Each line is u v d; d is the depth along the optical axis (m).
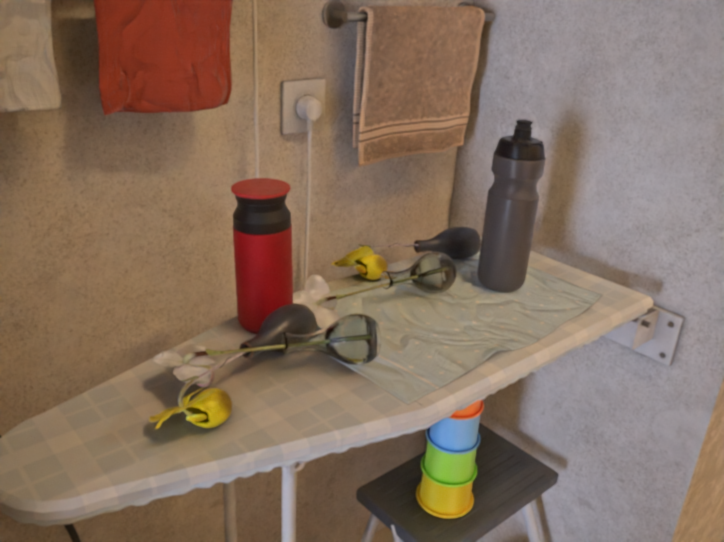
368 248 1.005
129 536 1.173
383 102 1.117
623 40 1.066
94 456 0.649
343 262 1.037
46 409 0.989
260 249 0.821
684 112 1.020
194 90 0.876
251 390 0.763
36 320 0.934
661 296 1.115
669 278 1.098
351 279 1.048
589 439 1.293
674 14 0.999
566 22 1.134
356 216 1.264
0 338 0.910
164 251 1.027
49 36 0.749
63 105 0.861
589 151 1.156
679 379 1.124
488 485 1.254
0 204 0.852
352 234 1.274
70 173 0.896
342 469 1.503
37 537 1.053
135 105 0.846
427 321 0.934
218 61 0.890
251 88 1.028
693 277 1.067
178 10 0.838
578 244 1.214
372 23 1.046
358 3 1.102
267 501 1.376
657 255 1.105
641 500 1.234
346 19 1.023
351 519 1.592
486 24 1.257
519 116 1.248
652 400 1.171
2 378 0.931
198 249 1.065
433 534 1.138
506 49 1.236
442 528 1.151
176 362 0.737
